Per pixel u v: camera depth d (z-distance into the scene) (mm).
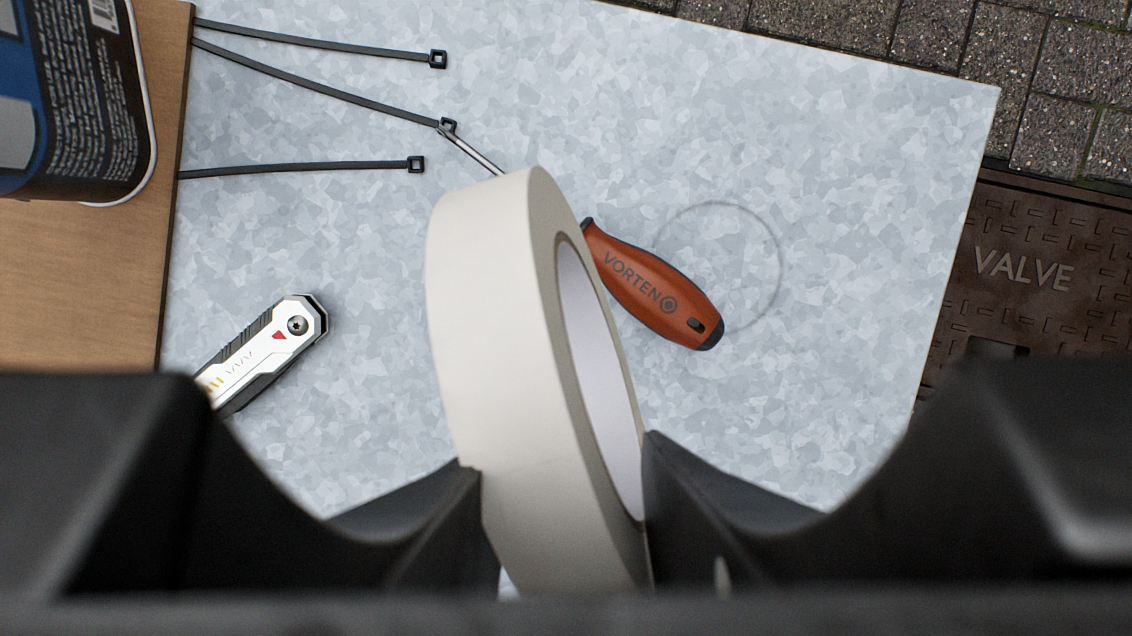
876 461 354
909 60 1101
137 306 352
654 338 351
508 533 114
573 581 119
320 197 348
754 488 96
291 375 358
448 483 100
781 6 1097
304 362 357
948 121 336
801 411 352
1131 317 1134
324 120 344
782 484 357
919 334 347
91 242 349
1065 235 1123
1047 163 1111
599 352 177
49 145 280
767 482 357
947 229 341
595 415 177
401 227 348
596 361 178
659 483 121
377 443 360
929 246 342
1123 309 1133
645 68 337
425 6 337
